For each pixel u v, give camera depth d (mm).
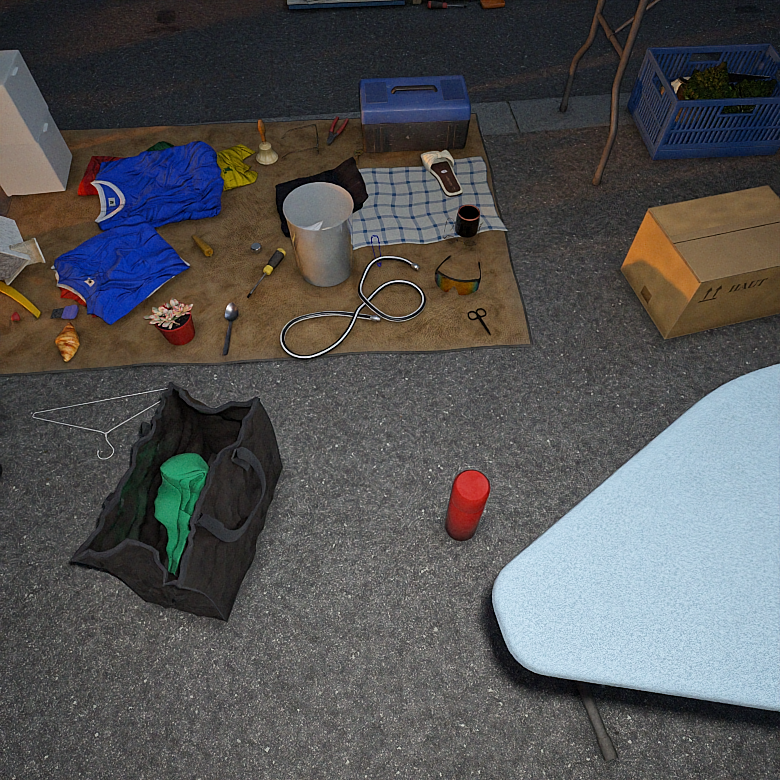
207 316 1849
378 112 2127
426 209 2105
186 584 1078
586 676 523
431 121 2169
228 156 2225
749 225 1711
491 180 2188
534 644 533
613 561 572
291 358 1766
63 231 2043
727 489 611
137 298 1801
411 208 2108
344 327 1828
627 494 608
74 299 1876
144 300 1883
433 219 2079
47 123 2056
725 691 514
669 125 2137
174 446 1363
